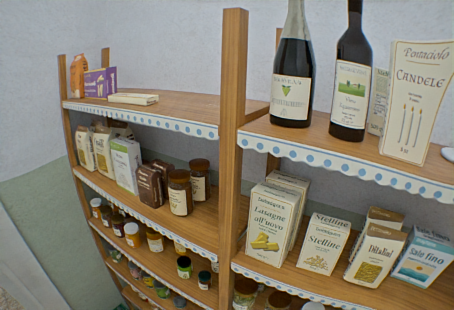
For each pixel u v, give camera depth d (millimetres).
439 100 257
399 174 297
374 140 415
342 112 379
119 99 657
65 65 802
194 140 896
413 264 422
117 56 978
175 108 574
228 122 432
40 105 788
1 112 664
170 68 837
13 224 757
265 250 551
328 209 706
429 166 310
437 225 505
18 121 717
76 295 1114
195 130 481
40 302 916
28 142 774
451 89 399
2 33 628
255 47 647
